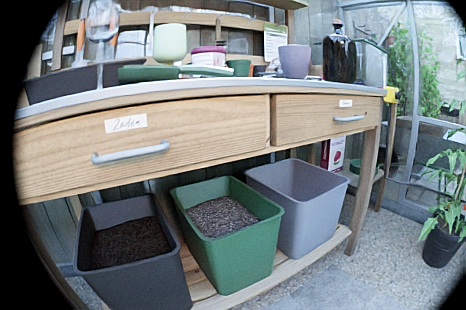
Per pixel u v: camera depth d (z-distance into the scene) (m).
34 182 0.203
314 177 1.018
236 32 1.002
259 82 0.400
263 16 1.061
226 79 0.361
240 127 0.416
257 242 0.616
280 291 0.809
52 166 0.225
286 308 0.710
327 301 0.721
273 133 0.479
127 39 0.718
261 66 0.901
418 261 0.812
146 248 0.571
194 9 0.845
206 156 0.389
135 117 0.300
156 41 0.405
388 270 0.821
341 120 0.557
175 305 0.503
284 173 1.115
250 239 0.595
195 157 0.377
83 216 0.548
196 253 0.702
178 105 0.338
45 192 0.219
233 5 0.947
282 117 0.470
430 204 1.330
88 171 0.268
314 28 1.296
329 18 1.362
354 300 0.696
